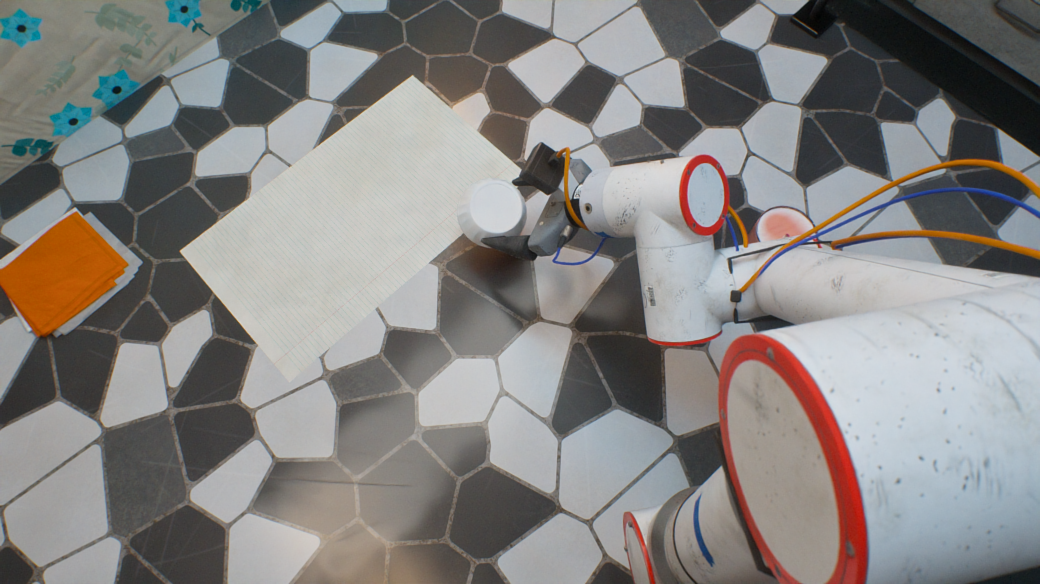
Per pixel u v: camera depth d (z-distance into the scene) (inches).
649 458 32.59
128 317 35.72
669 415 33.41
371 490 32.11
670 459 32.56
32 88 36.60
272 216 38.06
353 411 33.63
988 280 14.16
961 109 40.69
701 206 23.47
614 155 39.48
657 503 31.76
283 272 36.67
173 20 40.30
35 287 35.74
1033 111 83.55
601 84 41.56
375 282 36.39
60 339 35.25
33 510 31.77
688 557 19.00
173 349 34.98
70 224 37.09
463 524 31.46
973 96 84.49
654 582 22.50
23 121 37.54
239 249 37.25
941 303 10.06
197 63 42.58
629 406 33.61
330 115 40.82
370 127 40.42
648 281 24.94
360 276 36.54
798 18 43.03
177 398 33.94
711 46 42.72
